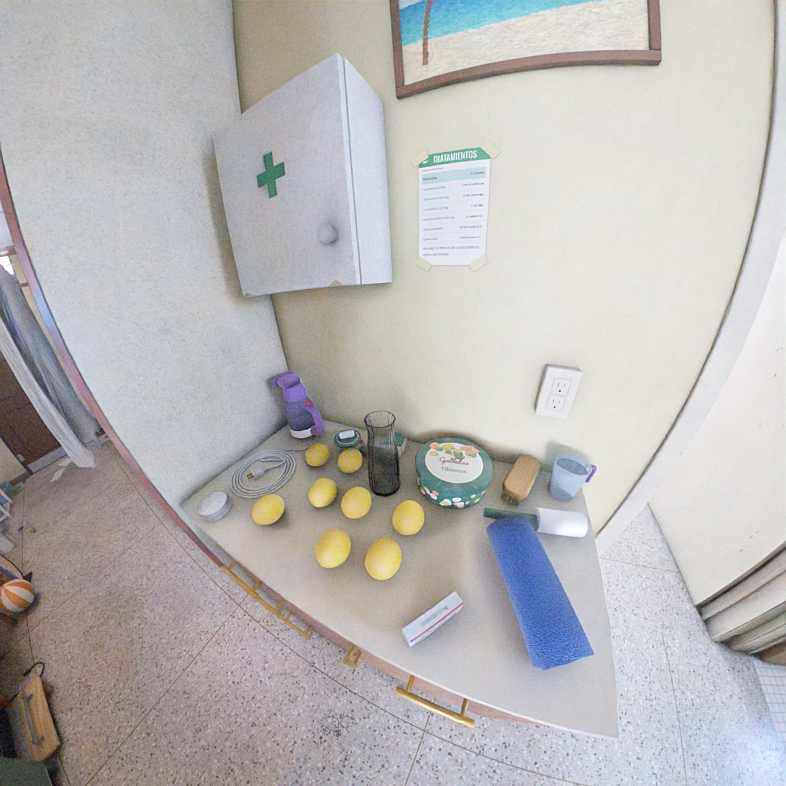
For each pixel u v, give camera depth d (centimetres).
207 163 41.9
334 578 38.0
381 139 36.4
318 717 59.1
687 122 16.9
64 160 20.0
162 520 135.1
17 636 51.9
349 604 34.1
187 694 59.0
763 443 54.7
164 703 54.0
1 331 25.4
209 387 57.3
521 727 51.6
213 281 52.5
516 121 28.2
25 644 50.9
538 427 53.2
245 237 45.0
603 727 15.5
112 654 63.5
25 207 17.9
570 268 36.2
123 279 35.1
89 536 115.3
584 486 54.3
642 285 31.6
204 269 49.7
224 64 34.0
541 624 23.8
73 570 92.6
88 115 19.7
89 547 108.3
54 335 26.8
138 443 42.9
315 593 35.7
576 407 47.0
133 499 149.3
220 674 68.0
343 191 32.8
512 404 53.6
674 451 38.9
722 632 49.5
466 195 37.6
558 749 42.9
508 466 59.9
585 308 38.0
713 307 26.7
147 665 64.3
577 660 23.1
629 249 30.3
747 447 62.1
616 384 41.0
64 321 27.7
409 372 62.0
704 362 30.8
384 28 25.6
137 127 27.1
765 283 19.9
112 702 48.0
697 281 26.6
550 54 19.8
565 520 39.4
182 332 48.5
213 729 50.7
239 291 59.7
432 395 62.3
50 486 151.6
